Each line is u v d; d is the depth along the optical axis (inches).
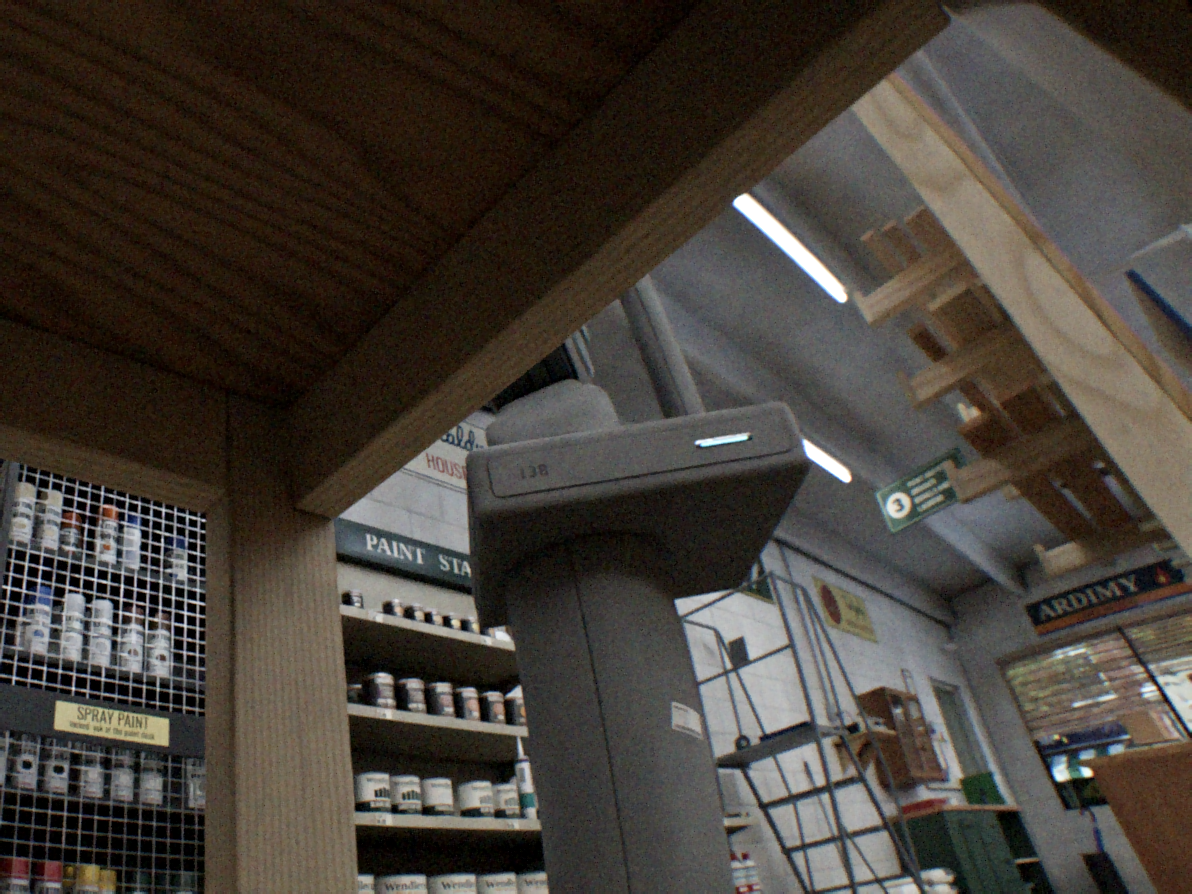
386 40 15.09
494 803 97.51
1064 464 51.68
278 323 22.21
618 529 29.24
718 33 13.06
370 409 21.21
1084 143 109.46
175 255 20.12
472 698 105.74
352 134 17.07
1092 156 111.46
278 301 21.49
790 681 183.57
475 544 31.40
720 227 134.75
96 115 16.64
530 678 29.46
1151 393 31.53
